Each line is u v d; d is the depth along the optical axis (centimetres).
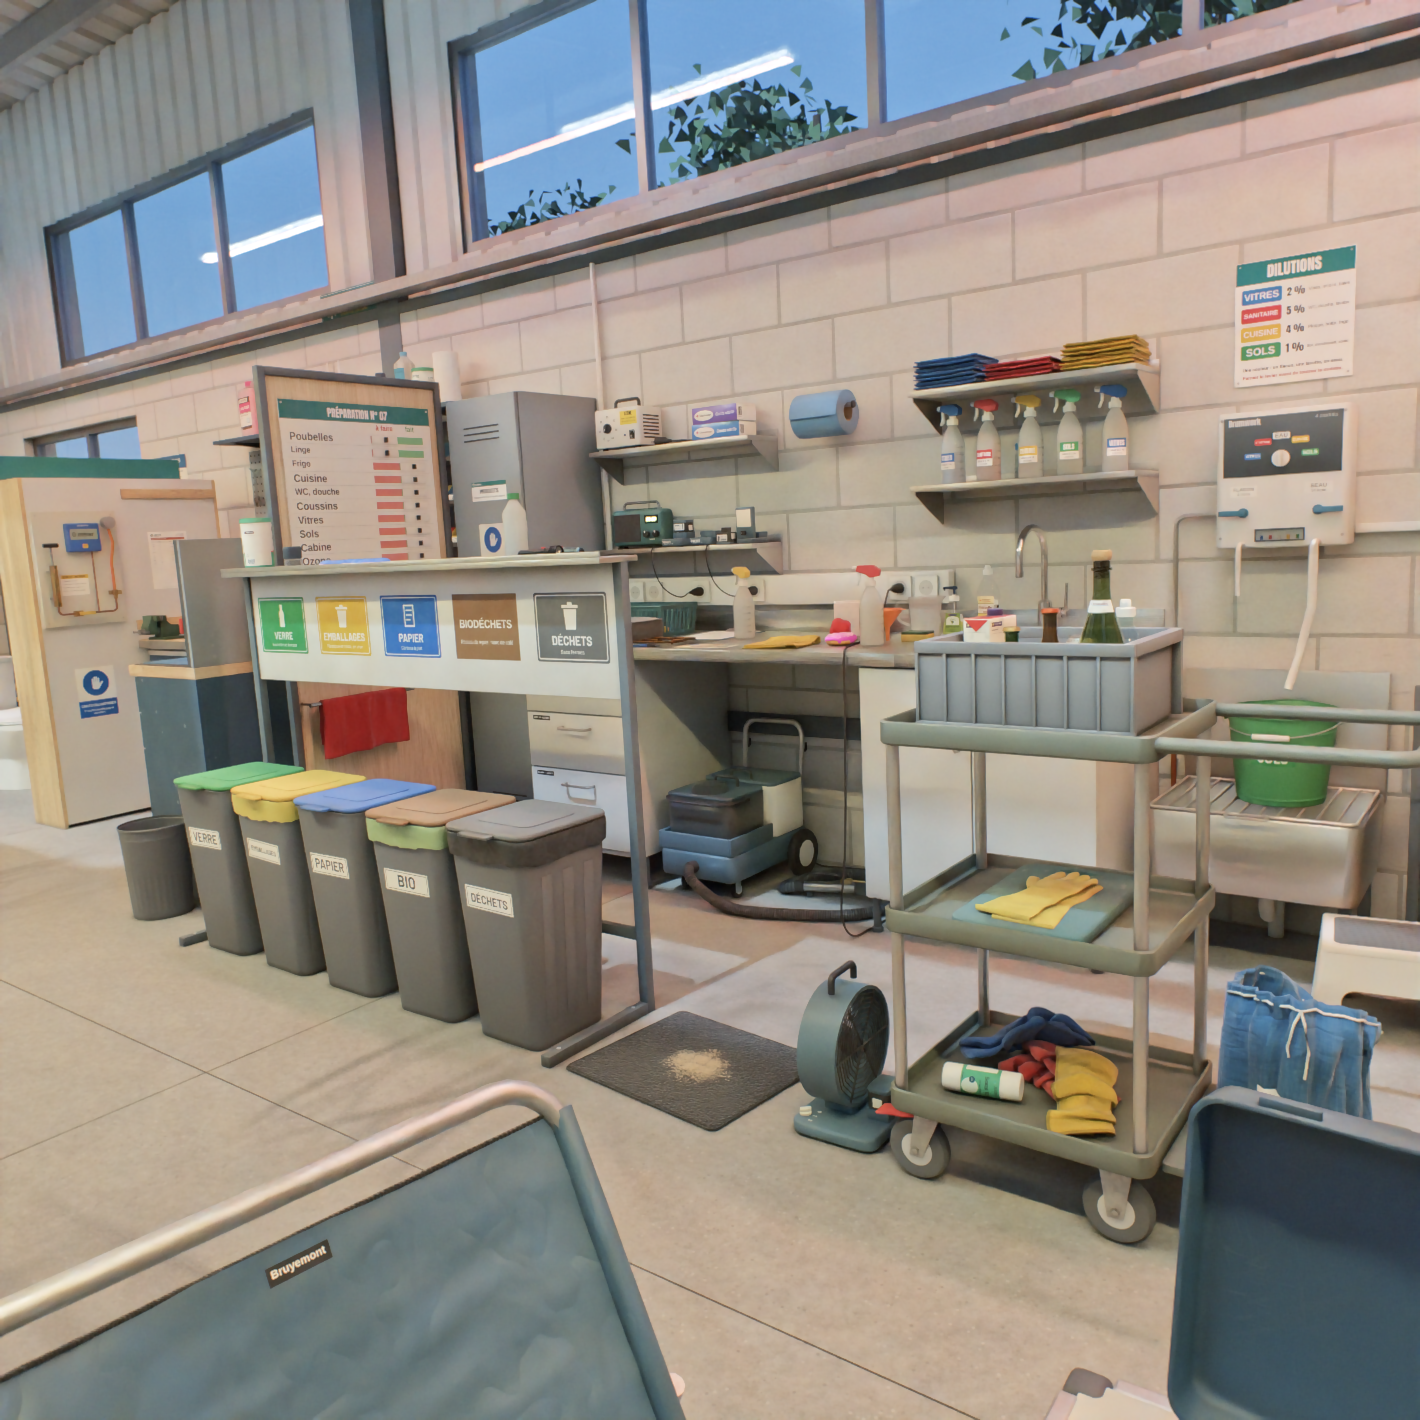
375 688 446.5
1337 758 166.7
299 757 419.9
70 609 561.6
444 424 533.4
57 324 757.4
